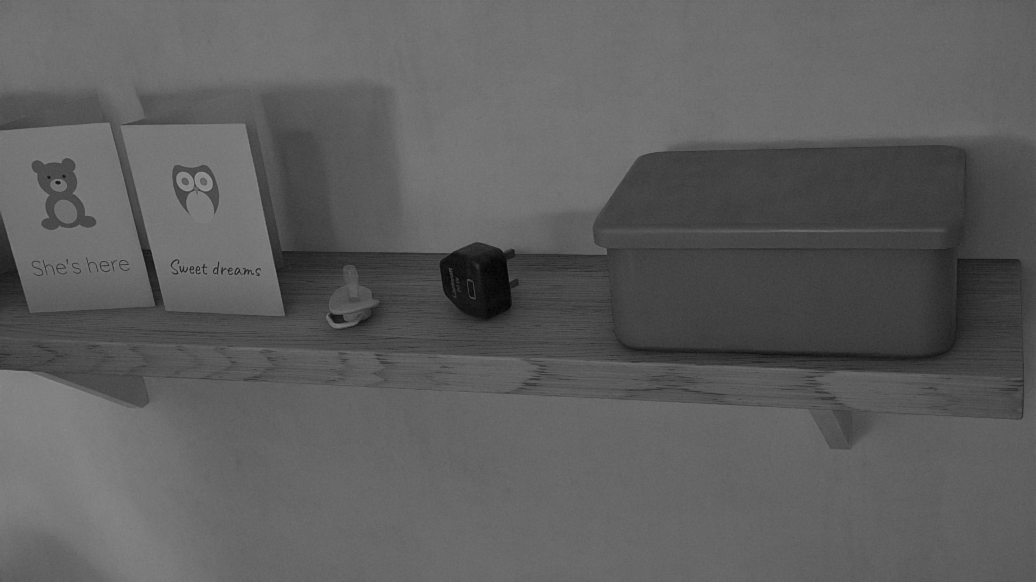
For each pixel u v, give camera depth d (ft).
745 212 2.664
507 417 3.645
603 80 3.162
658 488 3.582
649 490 3.593
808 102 3.028
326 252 3.598
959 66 2.892
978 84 2.895
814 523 3.471
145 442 4.113
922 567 3.422
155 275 3.592
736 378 2.704
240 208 3.135
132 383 3.956
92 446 4.191
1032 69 2.848
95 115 3.505
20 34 3.642
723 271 2.666
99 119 3.516
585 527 3.711
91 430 4.165
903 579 3.455
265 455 3.979
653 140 3.183
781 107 3.052
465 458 3.747
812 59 2.986
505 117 3.282
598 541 3.717
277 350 3.052
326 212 3.561
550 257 3.368
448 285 3.101
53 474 4.297
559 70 3.187
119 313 3.368
